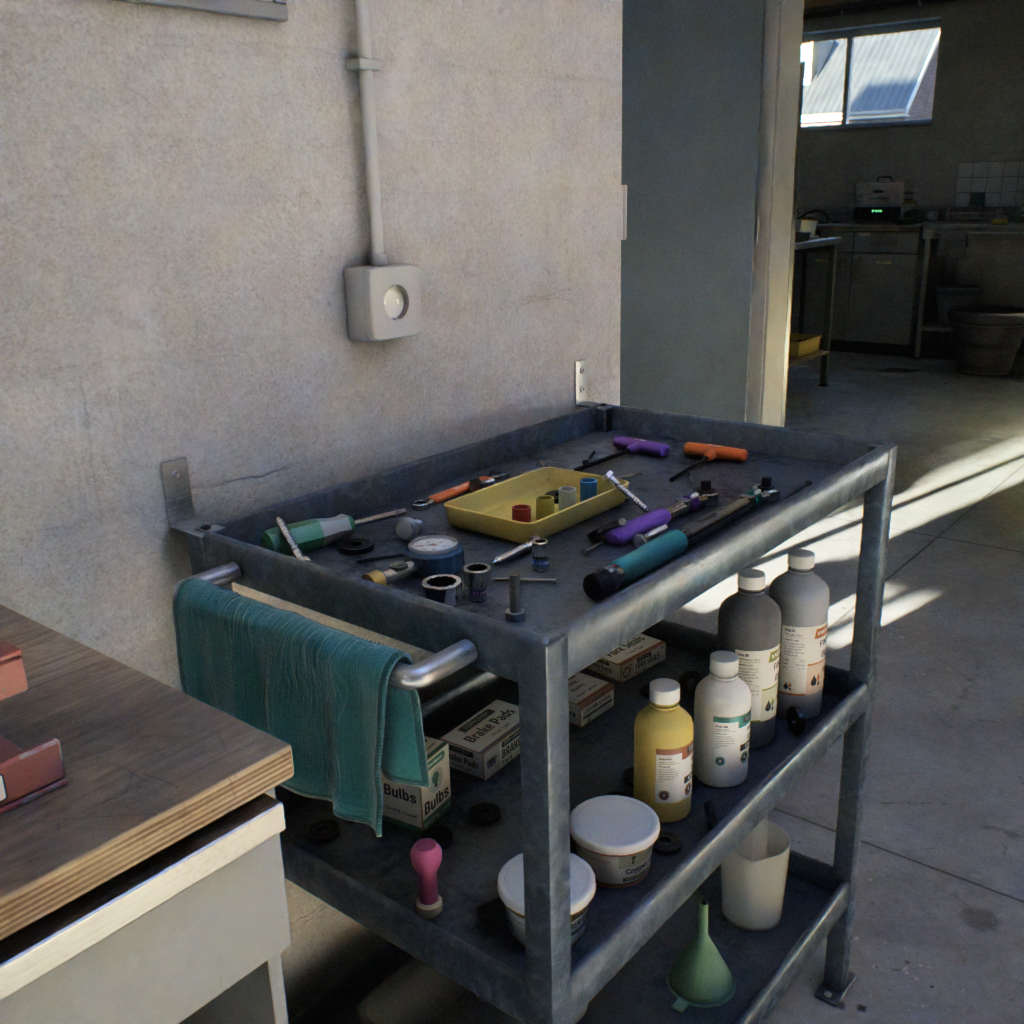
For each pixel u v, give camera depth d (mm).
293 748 873
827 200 7758
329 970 1389
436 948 962
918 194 7336
